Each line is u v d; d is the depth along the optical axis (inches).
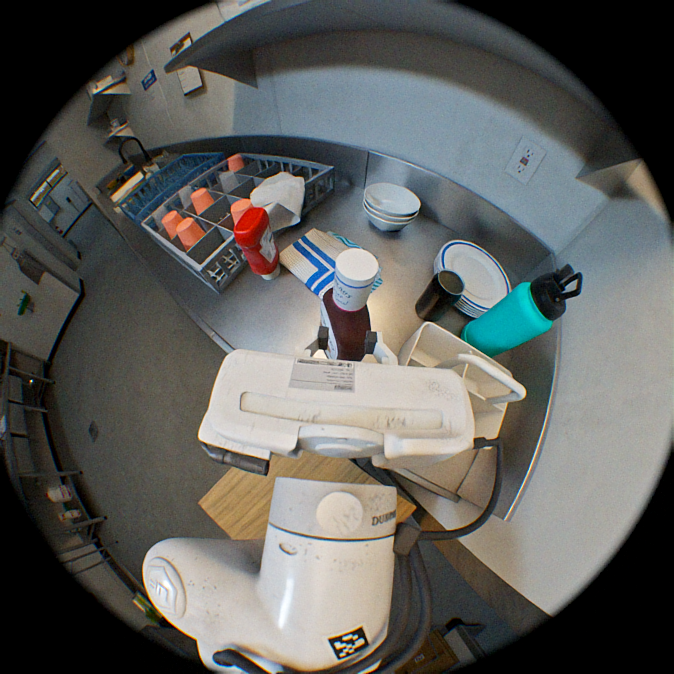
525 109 5.15
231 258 18.68
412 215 18.02
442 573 28.47
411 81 8.74
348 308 8.72
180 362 51.28
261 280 18.04
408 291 17.63
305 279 17.21
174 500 36.31
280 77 12.09
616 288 5.06
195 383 49.28
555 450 6.56
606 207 5.23
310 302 17.18
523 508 6.04
